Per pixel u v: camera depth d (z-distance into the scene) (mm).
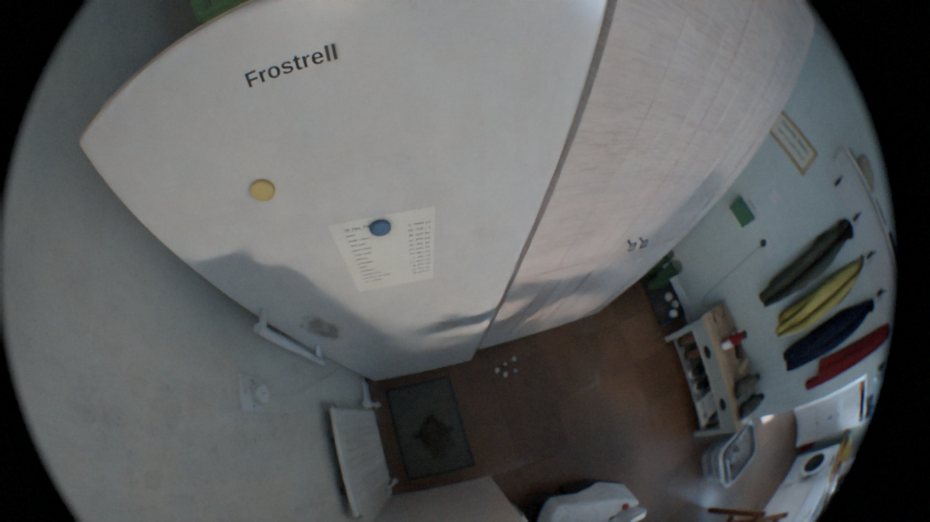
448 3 155
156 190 197
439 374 1598
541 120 284
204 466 257
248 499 315
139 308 236
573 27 181
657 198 614
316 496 560
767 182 818
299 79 181
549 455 1338
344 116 229
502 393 1540
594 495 965
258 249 349
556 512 891
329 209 329
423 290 600
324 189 299
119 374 163
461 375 1596
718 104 326
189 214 249
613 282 1221
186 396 291
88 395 92
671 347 1626
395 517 862
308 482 560
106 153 117
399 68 201
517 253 557
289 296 483
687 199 673
